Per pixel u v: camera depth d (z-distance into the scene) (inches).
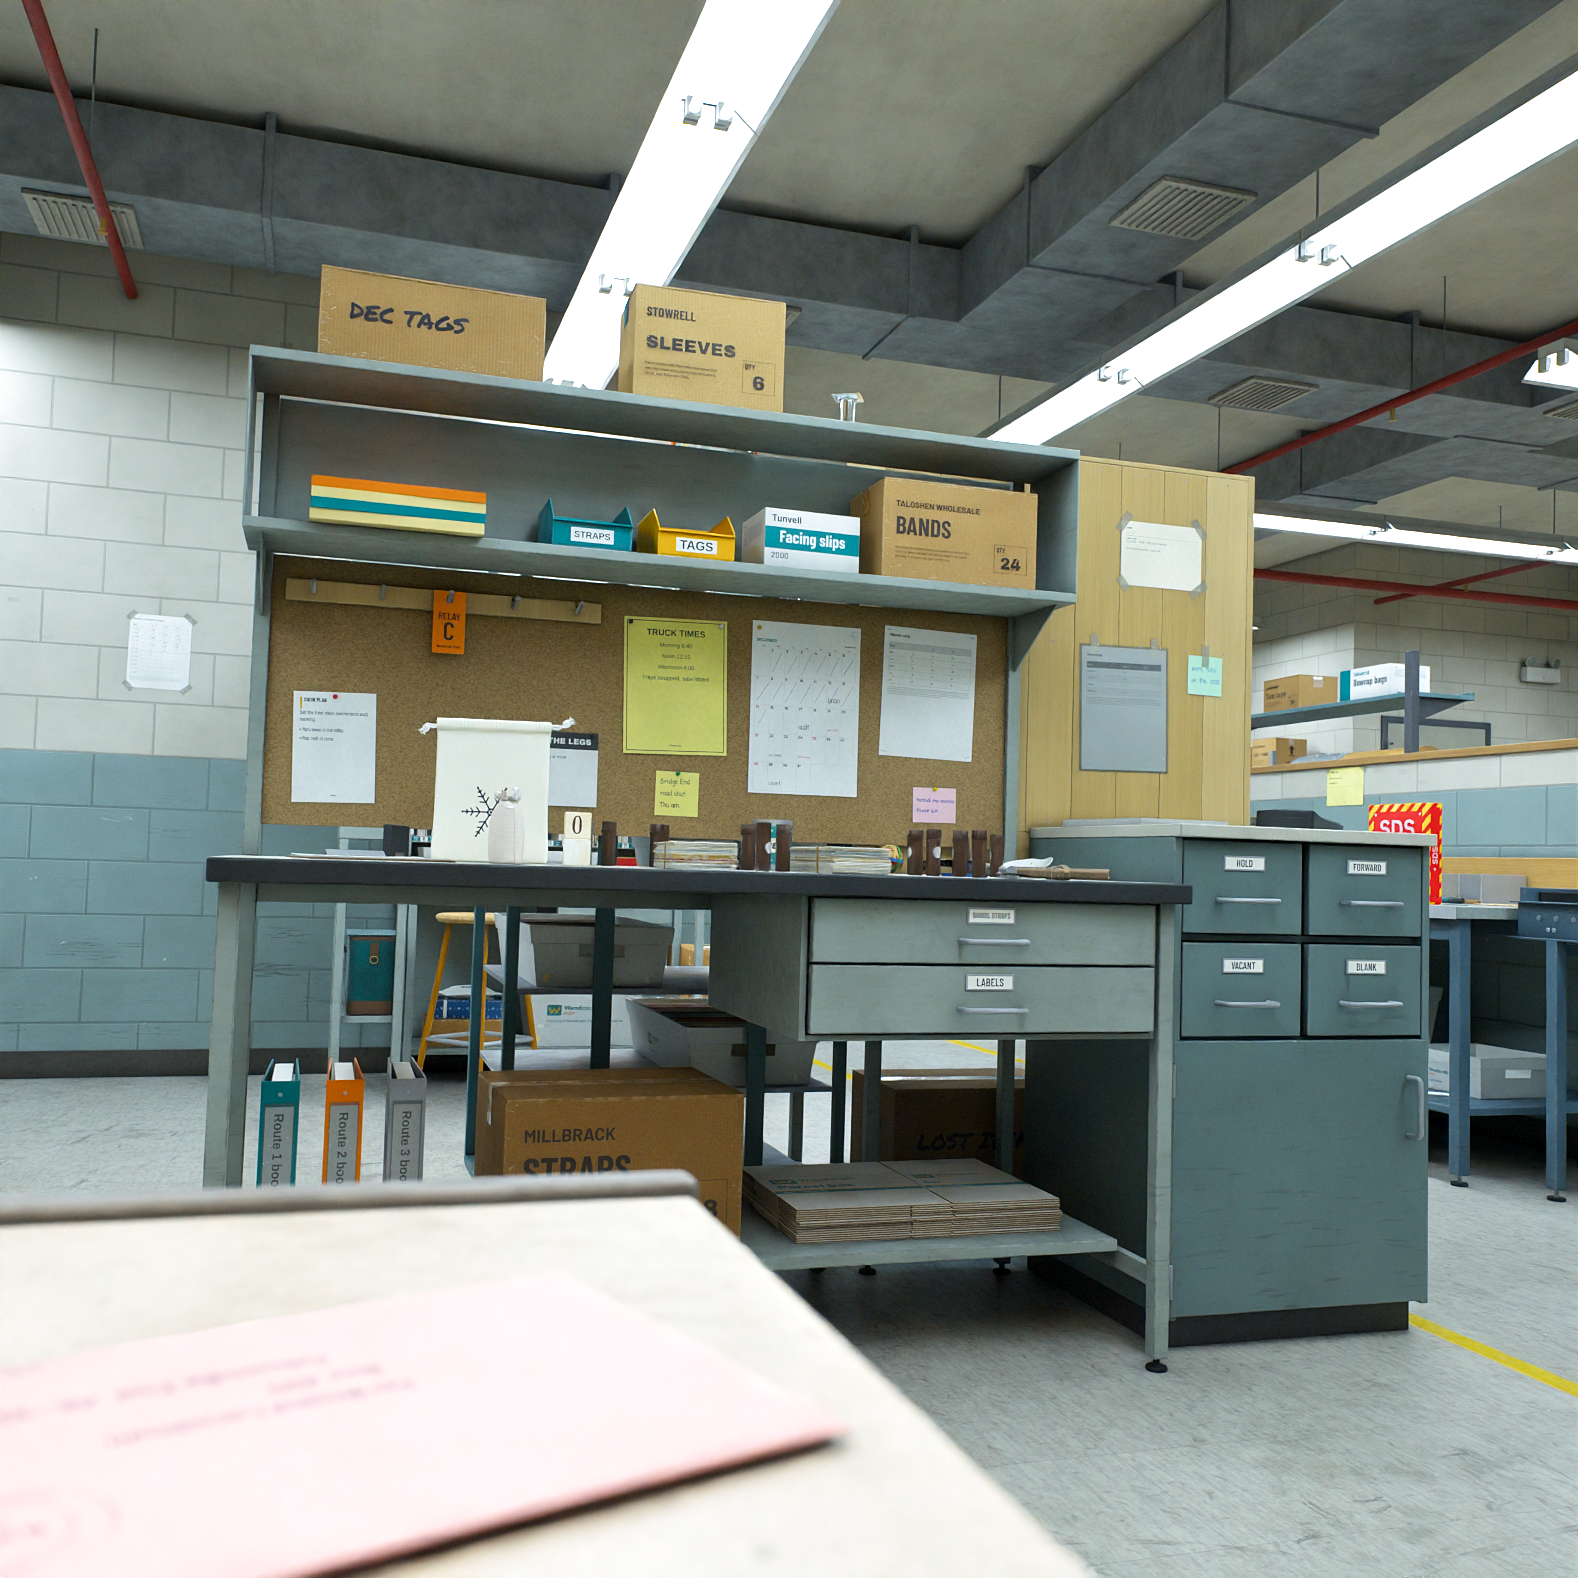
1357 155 202.34
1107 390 230.79
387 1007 198.99
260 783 107.51
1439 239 227.94
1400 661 434.92
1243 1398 96.05
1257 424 322.65
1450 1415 94.34
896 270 227.09
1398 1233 110.29
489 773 102.61
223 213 198.70
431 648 111.98
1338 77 156.99
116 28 180.51
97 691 215.73
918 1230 104.03
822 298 223.19
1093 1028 99.55
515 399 108.16
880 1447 8.56
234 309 223.61
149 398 219.47
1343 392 257.47
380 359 103.23
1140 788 131.44
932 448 117.47
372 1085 213.19
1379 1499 81.19
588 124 199.77
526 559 107.97
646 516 113.16
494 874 86.83
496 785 102.64
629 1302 11.20
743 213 219.92
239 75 190.30
